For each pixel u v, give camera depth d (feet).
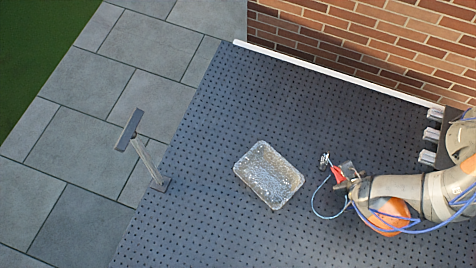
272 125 5.767
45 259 7.326
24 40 9.437
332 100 5.968
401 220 3.994
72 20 9.725
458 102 7.390
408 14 6.086
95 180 7.994
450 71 6.788
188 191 5.316
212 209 5.219
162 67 9.193
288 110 5.879
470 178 3.488
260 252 4.997
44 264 7.286
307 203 5.280
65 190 7.896
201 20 9.812
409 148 5.655
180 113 8.687
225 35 9.630
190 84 9.011
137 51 9.371
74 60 9.224
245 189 5.345
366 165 5.556
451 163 5.410
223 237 5.066
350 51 7.277
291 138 5.706
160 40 9.525
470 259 5.014
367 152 5.615
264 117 5.820
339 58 7.557
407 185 3.873
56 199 7.813
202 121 5.771
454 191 3.579
